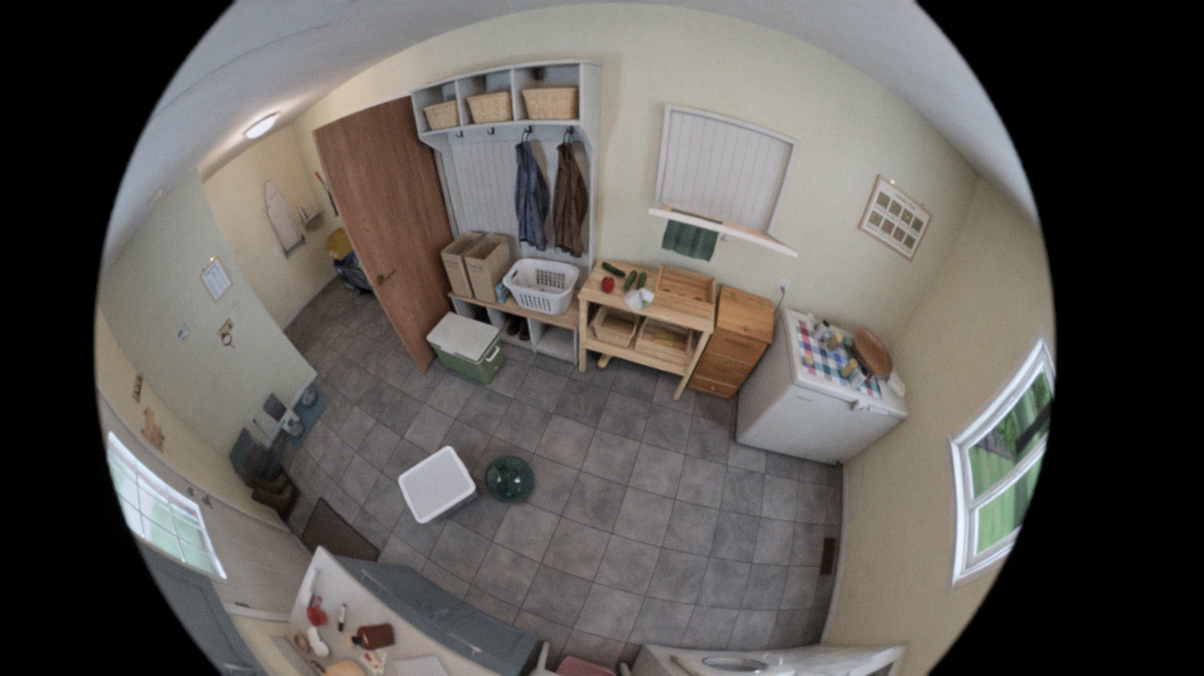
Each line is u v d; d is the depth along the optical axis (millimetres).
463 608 1062
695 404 2146
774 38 618
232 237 1600
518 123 1239
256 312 1490
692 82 1002
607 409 2142
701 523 1570
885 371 1133
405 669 429
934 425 761
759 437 1747
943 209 583
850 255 1225
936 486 576
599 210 1778
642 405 2157
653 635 1115
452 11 677
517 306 2181
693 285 1814
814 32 393
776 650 823
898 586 472
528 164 1556
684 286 1814
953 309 697
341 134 974
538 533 1576
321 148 894
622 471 1838
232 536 561
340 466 1743
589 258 1963
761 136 1052
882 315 1319
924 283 960
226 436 1199
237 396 1354
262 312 1555
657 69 1012
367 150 1203
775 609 1073
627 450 1934
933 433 752
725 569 1344
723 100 1010
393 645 495
